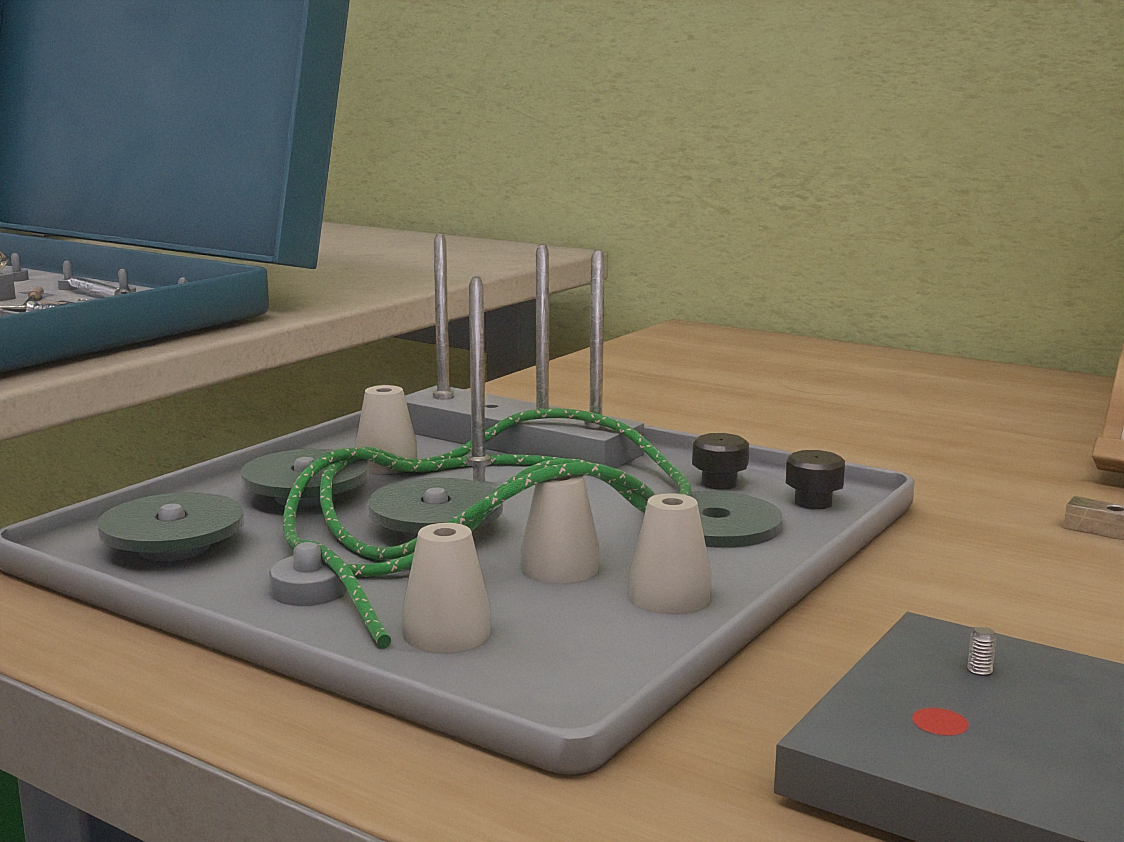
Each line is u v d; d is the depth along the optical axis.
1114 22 0.841
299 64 0.780
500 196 1.147
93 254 0.876
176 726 0.417
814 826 0.365
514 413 0.696
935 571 0.544
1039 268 0.903
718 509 0.592
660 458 0.642
